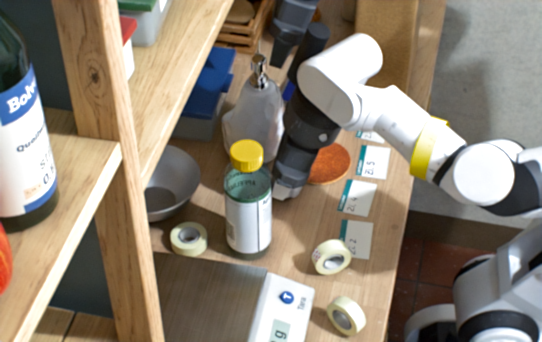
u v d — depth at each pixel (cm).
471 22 208.6
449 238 257.0
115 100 76.5
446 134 125.3
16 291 68.2
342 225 147.9
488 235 252.7
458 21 209.2
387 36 160.6
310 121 135.3
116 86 76.0
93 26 71.5
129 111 80.1
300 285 136.4
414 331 219.7
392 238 146.1
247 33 175.9
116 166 79.7
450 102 225.1
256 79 147.7
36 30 79.4
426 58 178.5
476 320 165.9
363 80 134.2
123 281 93.2
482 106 223.7
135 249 89.2
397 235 146.5
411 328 220.7
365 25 160.1
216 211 150.3
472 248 257.5
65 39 73.1
